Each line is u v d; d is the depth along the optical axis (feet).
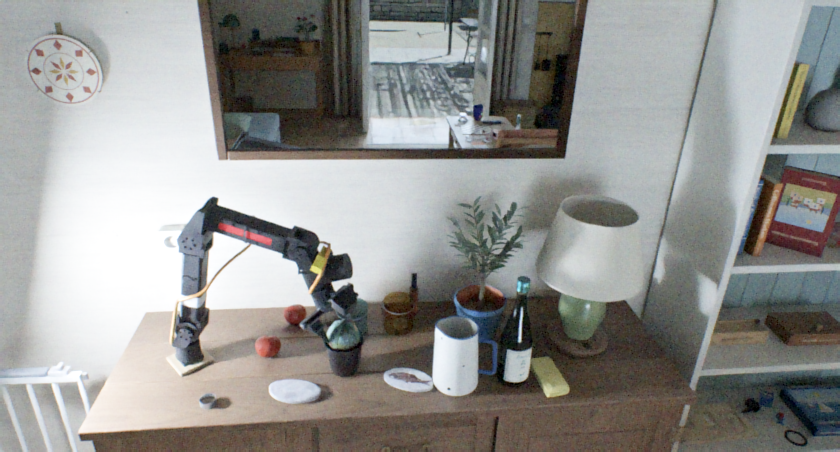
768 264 4.933
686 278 5.421
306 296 5.728
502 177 5.412
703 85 5.101
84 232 5.175
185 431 4.290
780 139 4.557
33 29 4.422
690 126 5.312
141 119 4.805
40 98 4.643
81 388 5.281
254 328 5.364
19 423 5.993
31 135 4.759
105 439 4.236
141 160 4.953
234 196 5.190
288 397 4.533
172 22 4.512
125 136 4.850
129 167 4.967
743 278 6.170
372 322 5.512
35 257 5.224
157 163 4.980
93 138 4.827
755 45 4.426
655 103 5.267
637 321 5.680
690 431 6.177
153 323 5.379
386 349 5.156
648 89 5.200
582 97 5.162
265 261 5.508
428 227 5.551
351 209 5.376
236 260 5.468
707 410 6.472
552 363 4.942
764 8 4.321
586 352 5.128
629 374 4.968
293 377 4.787
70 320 5.542
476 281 5.882
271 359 4.981
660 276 5.891
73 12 4.403
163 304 5.582
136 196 5.086
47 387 5.841
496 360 4.630
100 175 4.969
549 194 5.546
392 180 5.298
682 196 5.464
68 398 5.928
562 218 4.779
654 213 5.774
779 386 6.930
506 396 4.673
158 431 4.260
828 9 4.996
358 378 4.804
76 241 5.203
